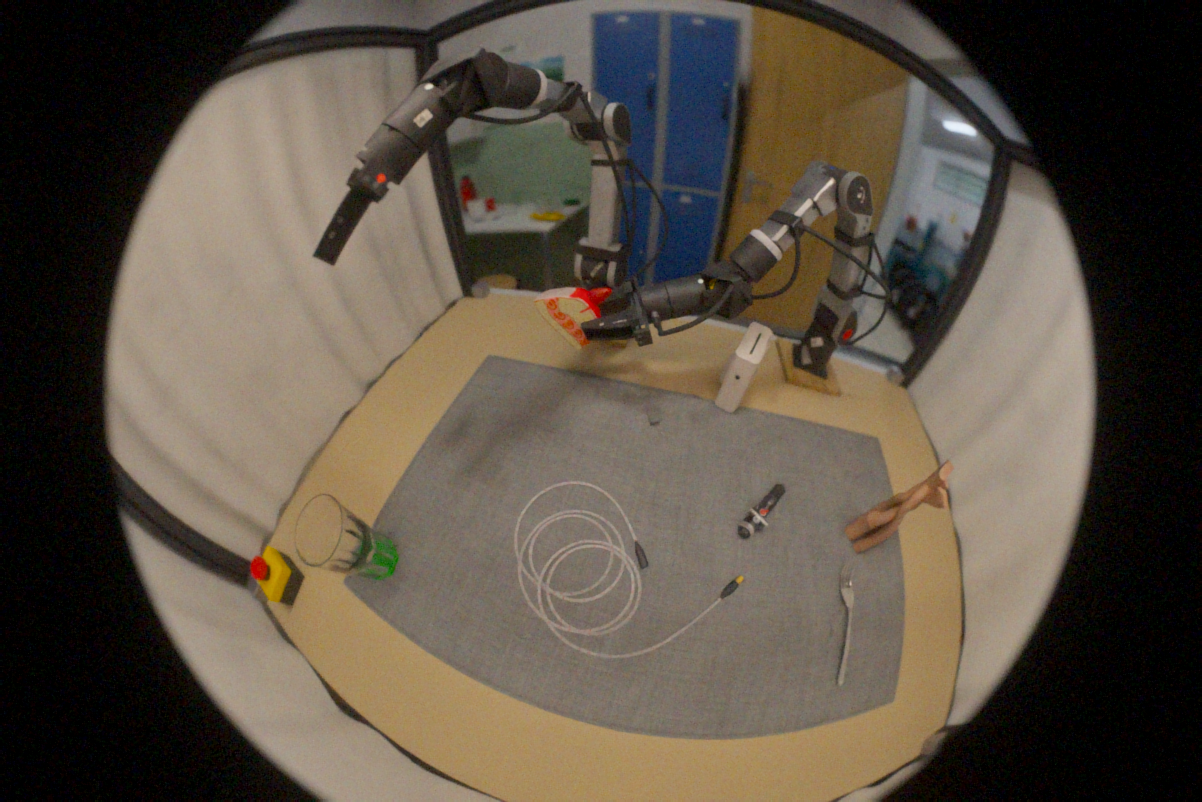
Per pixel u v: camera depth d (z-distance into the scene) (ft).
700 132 2.747
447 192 1.729
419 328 2.110
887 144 1.882
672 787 0.325
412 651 0.694
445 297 2.354
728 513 1.152
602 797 0.306
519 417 1.534
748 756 0.377
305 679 0.348
